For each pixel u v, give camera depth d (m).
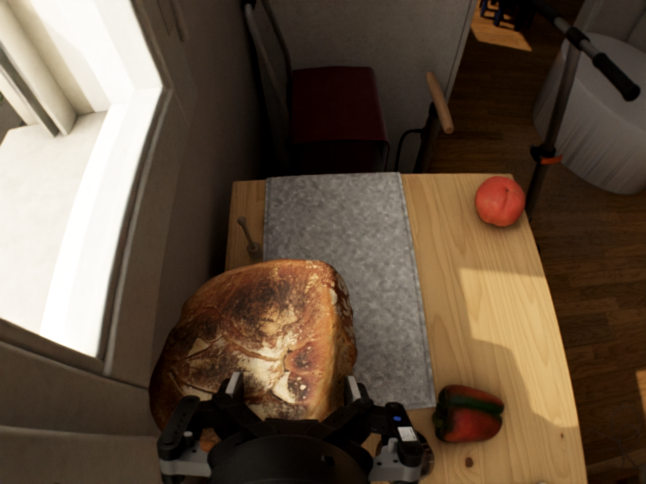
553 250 1.413
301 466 0.127
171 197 0.334
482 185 0.579
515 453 0.446
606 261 1.387
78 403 0.174
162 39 0.298
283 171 1.451
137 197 0.271
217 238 0.652
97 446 0.168
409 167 1.461
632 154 1.323
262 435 0.173
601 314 1.283
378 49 0.972
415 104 1.164
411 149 1.365
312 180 0.644
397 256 0.580
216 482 0.128
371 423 0.223
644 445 1.042
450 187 0.644
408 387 0.490
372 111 0.886
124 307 0.239
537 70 1.971
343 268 0.571
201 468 0.166
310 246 0.589
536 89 1.883
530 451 0.445
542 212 1.497
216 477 0.132
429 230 0.605
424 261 0.580
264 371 0.275
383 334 0.525
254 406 0.260
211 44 0.606
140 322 0.261
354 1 0.836
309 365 0.266
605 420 1.099
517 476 0.431
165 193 0.320
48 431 0.136
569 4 2.471
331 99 0.901
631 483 0.902
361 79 0.943
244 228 0.505
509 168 1.605
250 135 1.001
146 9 0.259
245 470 0.126
